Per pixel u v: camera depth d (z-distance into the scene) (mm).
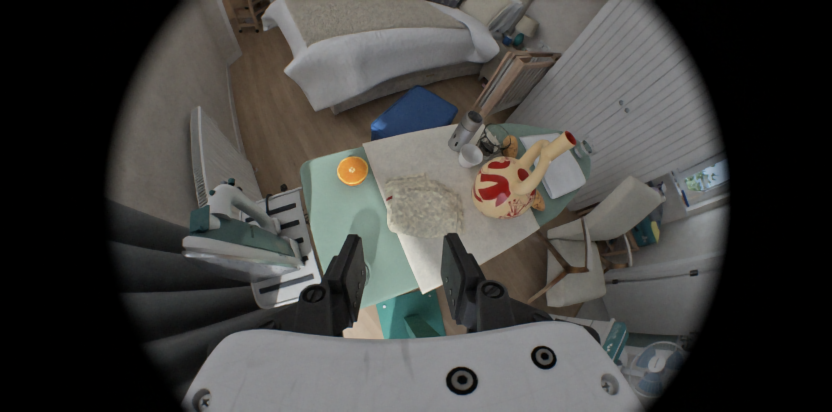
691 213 888
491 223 507
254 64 1571
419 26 1159
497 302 63
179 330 195
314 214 420
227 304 317
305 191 431
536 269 1490
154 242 190
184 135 505
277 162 1314
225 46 1299
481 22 1380
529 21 1290
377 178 479
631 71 723
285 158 1338
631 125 911
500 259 1450
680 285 734
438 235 452
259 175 1251
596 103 1067
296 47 1107
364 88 1195
